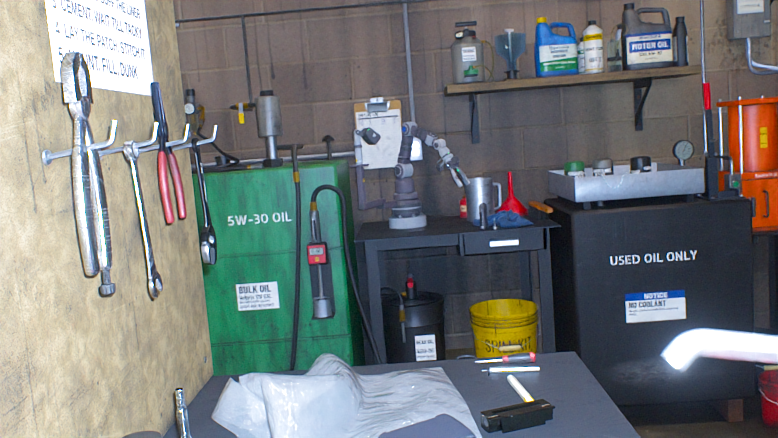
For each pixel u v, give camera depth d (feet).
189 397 3.627
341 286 9.526
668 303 9.432
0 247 2.075
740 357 0.939
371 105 11.305
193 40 11.414
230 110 11.534
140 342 3.051
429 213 11.627
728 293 9.397
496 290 11.746
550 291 9.591
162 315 3.335
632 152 11.428
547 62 10.646
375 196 11.620
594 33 10.461
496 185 10.557
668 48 10.443
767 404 9.394
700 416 9.908
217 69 11.467
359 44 11.353
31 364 2.192
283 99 11.483
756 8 10.833
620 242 9.359
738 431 9.356
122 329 2.877
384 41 11.337
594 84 11.298
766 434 9.208
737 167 10.467
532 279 11.705
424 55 11.345
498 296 11.753
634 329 9.485
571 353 3.972
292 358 9.559
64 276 2.438
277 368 9.678
